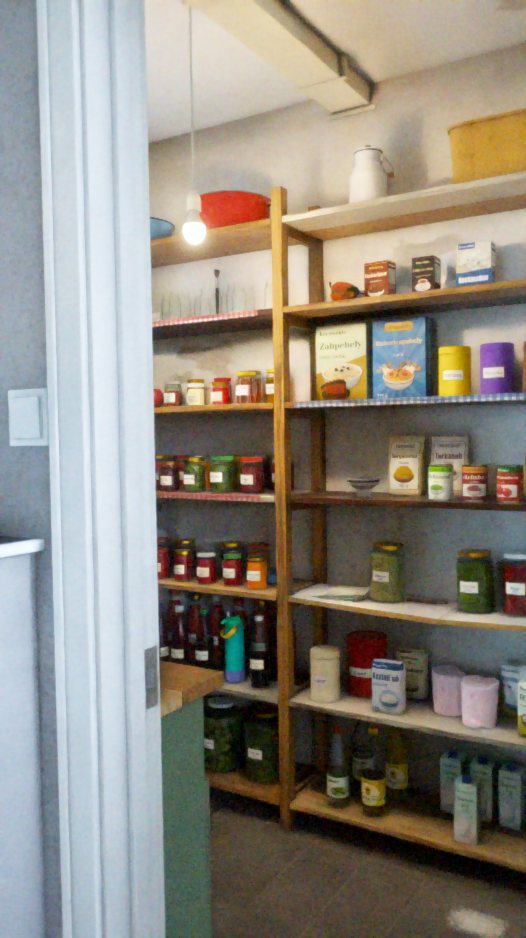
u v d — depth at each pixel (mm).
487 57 2516
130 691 1078
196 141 3124
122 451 1065
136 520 1082
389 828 2493
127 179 1059
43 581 1093
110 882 1062
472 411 2595
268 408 2647
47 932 1123
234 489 2843
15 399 1079
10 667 1062
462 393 2432
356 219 2570
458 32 2387
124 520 1069
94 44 1019
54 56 1018
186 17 2277
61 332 1035
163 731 1475
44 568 1091
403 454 2624
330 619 2910
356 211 2477
